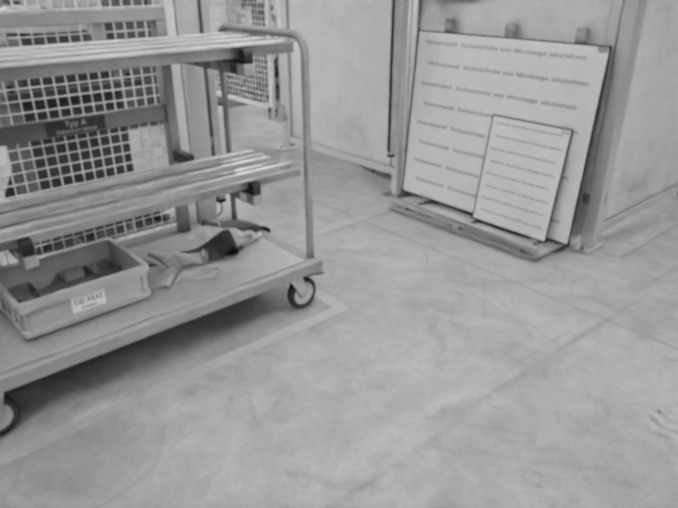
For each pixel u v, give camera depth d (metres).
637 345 2.061
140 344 2.074
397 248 2.789
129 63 1.582
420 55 3.117
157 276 2.065
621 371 1.927
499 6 2.780
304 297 2.288
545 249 2.722
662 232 2.950
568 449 1.613
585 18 2.500
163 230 2.519
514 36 2.730
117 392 1.837
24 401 1.799
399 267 2.610
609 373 1.918
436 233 2.948
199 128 2.477
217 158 2.178
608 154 2.572
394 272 2.566
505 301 2.338
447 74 3.015
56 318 1.759
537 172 2.727
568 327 2.166
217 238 2.290
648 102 2.725
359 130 3.736
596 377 1.899
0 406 1.629
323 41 3.754
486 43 2.813
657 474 1.532
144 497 1.469
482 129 2.927
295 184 3.635
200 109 2.453
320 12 3.699
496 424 1.703
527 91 2.707
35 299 1.698
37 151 2.608
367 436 1.660
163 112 2.236
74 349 1.694
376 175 3.792
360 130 3.730
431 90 3.111
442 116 3.092
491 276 2.530
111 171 2.853
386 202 3.347
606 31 2.451
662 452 1.602
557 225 2.732
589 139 2.539
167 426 1.699
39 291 1.883
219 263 2.179
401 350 2.037
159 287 1.995
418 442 1.638
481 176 2.952
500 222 2.905
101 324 1.803
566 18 2.560
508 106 2.794
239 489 1.491
